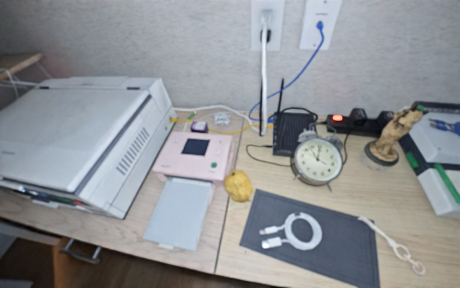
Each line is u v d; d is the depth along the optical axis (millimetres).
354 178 429
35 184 300
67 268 941
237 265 332
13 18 508
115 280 895
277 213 387
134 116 410
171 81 608
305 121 531
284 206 395
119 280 894
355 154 475
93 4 447
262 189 431
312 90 543
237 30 447
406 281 289
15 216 426
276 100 597
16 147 347
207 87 603
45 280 905
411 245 324
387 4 350
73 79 535
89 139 344
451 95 469
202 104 668
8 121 414
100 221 406
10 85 708
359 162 457
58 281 900
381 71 460
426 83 459
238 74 545
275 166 471
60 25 506
